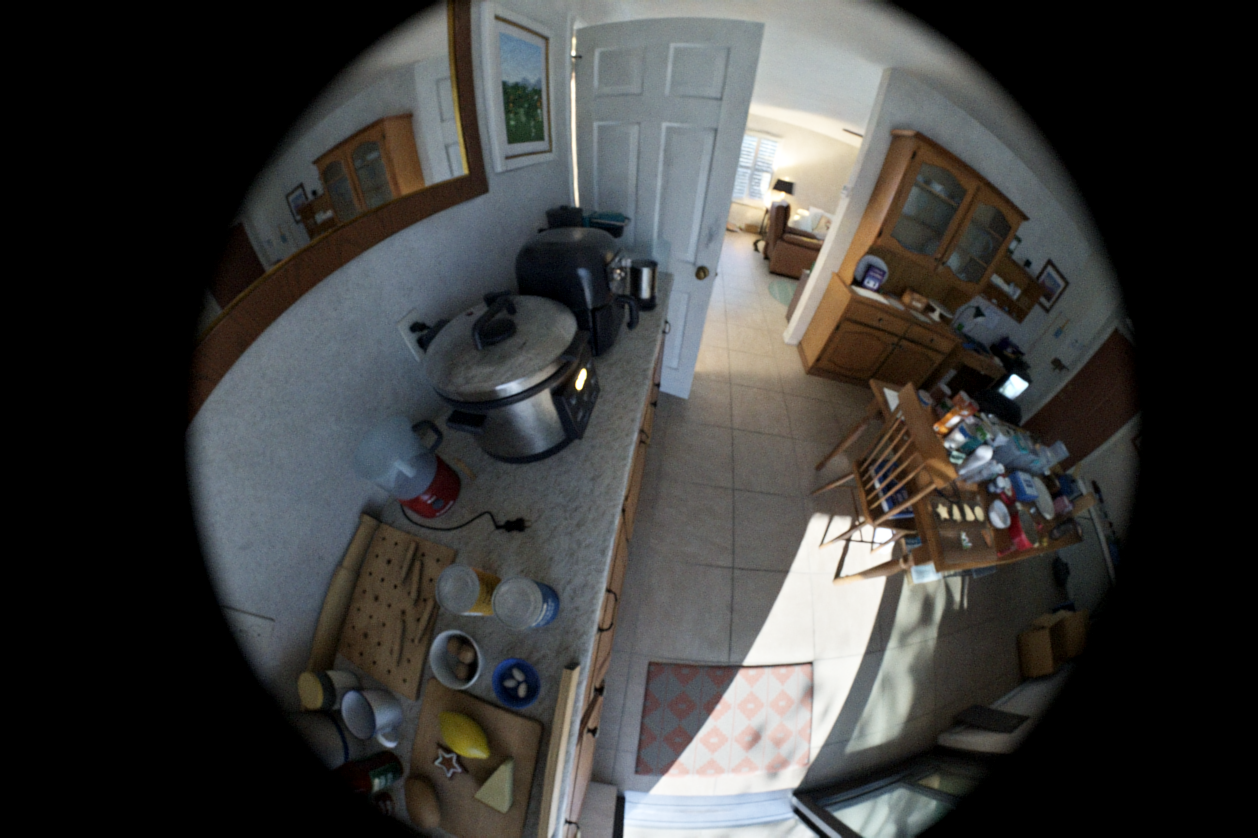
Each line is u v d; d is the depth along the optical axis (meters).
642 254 1.274
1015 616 0.986
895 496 1.048
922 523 0.815
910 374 2.062
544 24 0.368
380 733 0.176
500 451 0.511
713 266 1.205
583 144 0.912
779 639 1.098
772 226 3.412
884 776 0.543
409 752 0.194
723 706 0.905
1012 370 1.636
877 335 1.852
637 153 0.911
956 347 1.773
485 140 0.486
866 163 1.225
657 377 1.384
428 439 0.581
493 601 0.320
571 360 0.440
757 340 2.552
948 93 0.561
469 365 0.377
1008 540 0.671
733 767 0.721
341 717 0.166
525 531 0.488
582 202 1.139
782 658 1.042
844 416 2.046
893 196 1.160
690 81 0.627
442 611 0.372
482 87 0.368
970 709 0.666
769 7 0.505
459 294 0.624
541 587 0.362
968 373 2.159
